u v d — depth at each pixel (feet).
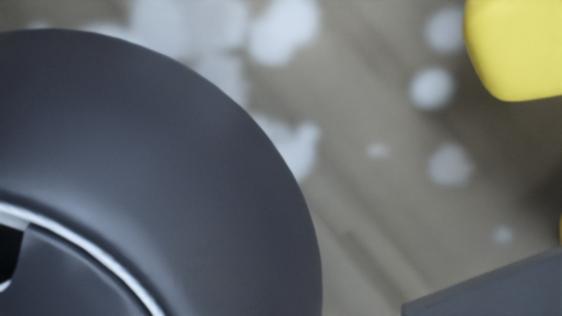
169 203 0.719
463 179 0.878
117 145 0.725
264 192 0.785
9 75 0.758
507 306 0.193
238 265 0.736
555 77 0.758
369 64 0.860
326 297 0.924
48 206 0.687
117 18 0.877
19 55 0.782
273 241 0.773
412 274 0.907
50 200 0.688
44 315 0.689
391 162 0.882
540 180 0.869
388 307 0.919
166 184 0.725
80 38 0.813
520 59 0.757
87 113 0.736
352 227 0.902
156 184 0.721
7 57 0.780
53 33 0.818
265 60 0.871
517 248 0.889
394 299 0.916
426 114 0.866
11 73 0.760
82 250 0.694
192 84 0.808
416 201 0.888
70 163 0.706
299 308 0.792
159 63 0.810
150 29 0.874
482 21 0.755
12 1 0.884
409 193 0.887
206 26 0.869
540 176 0.869
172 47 0.876
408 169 0.881
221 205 0.745
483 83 0.773
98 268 0.690
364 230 0.902
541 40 0.751
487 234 0.889
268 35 0.863
